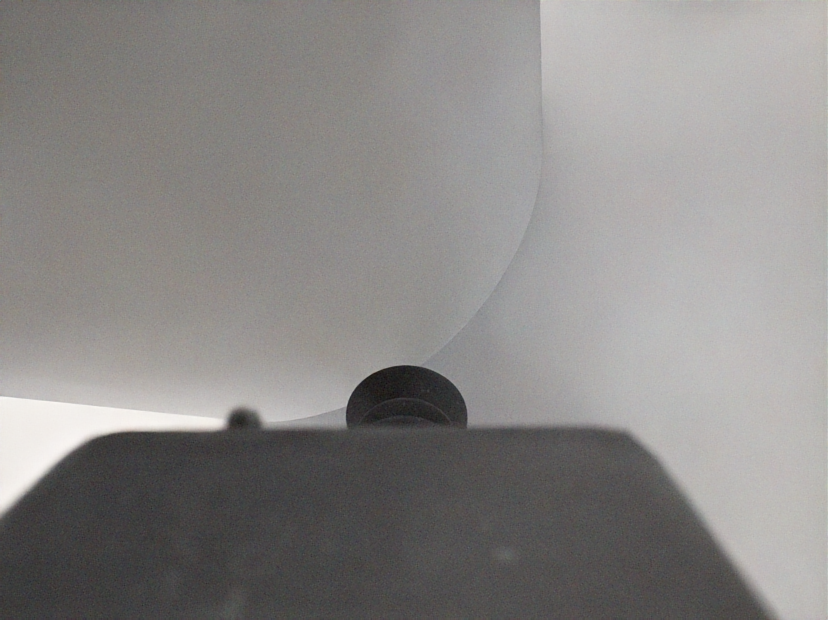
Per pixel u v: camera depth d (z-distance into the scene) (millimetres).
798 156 153
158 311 76
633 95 186
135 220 59
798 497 120
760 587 116
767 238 147
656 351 146
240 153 60
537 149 150
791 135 157
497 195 124
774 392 131
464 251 124
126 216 58
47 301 64
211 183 61
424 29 70
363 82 66
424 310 130
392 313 119
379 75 68
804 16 172
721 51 179
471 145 99
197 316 81
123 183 55
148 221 60
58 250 58
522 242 179
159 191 58
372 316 114
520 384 158
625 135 181
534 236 178
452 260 122
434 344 153
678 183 165
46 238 55
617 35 201
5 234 53
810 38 168
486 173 112
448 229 110
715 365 139
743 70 173
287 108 60
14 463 239
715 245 152
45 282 61
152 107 50
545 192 184
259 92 56
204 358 95
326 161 70
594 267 165
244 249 73
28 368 80
